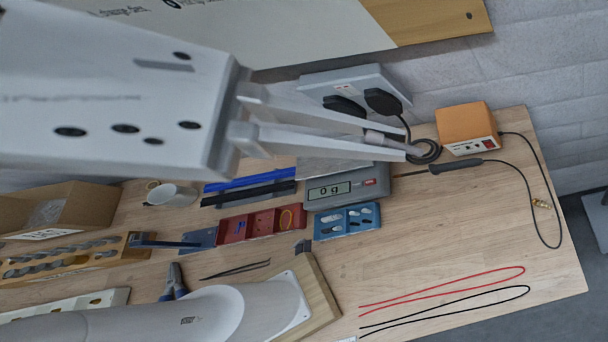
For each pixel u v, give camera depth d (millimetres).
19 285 401
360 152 193
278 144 162
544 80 519
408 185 492
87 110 116
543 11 379
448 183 495
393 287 420
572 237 1353
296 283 400
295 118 178
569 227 1374
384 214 469
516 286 420
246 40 303
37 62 111
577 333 1179
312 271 412
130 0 244
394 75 418
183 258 433
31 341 201
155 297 408
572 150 882
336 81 369
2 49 106
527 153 523
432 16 332
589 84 567
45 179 437
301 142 168
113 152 117
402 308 408
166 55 137
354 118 195
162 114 130
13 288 406
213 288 331
